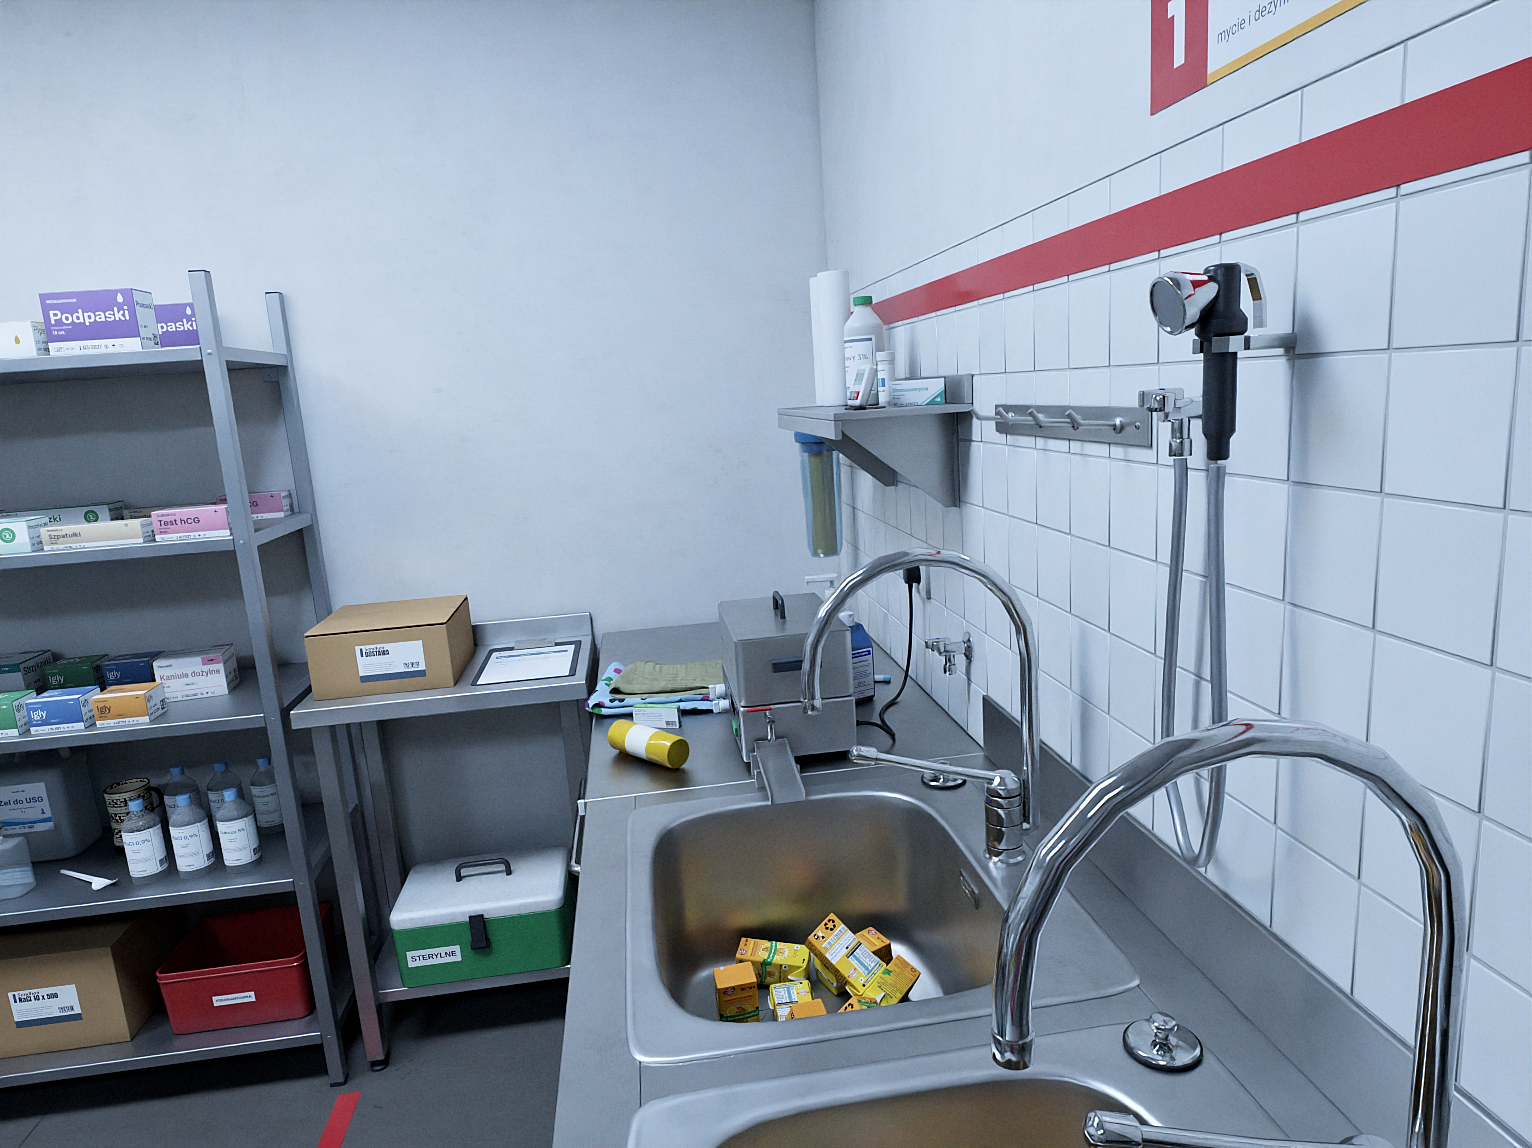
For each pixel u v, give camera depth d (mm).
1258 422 811
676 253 2401
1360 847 738
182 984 2178
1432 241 620
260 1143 2048
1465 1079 655
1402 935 701
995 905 1137
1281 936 843
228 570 2390
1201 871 965
